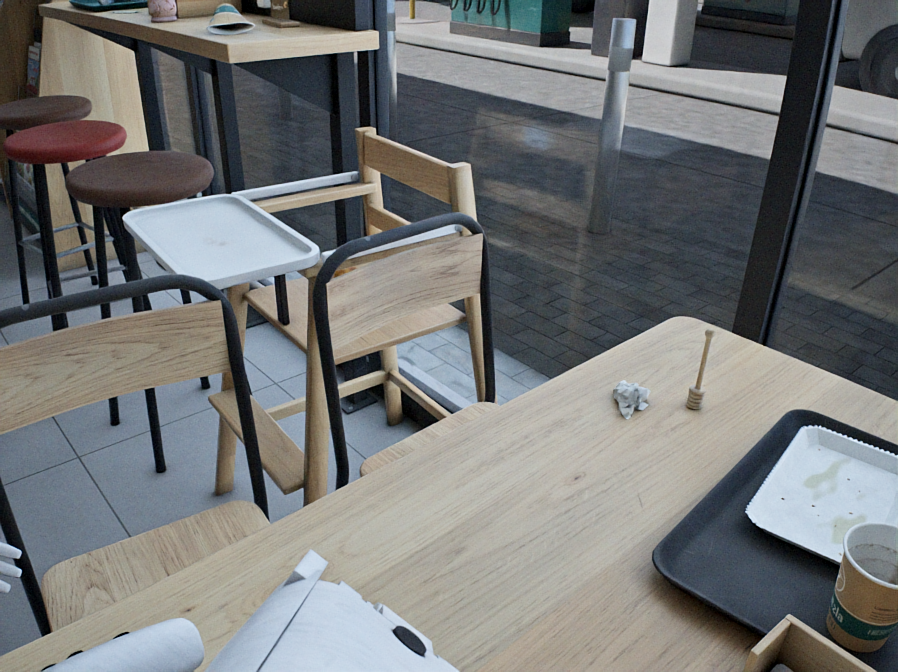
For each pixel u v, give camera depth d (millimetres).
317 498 1453
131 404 2227
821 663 544
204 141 2766
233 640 89
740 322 1250
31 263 3140
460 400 2275
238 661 79
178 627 129
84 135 2037
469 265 1350
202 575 684
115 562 1069
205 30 1700
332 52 1667
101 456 2004
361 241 1167
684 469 833
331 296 1152
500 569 698
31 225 3280
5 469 1940
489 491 794
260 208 1462
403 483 803
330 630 88
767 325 1234
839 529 741
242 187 2470
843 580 598
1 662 583
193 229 1393
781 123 1096
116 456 2006
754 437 888
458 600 664
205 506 1840
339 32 1687
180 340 1077
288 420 2168
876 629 585
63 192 2952
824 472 822
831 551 713
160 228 1394
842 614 604
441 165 1428
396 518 756
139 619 637
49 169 2883
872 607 575
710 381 999
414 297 1303
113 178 1689
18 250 2643
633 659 611
